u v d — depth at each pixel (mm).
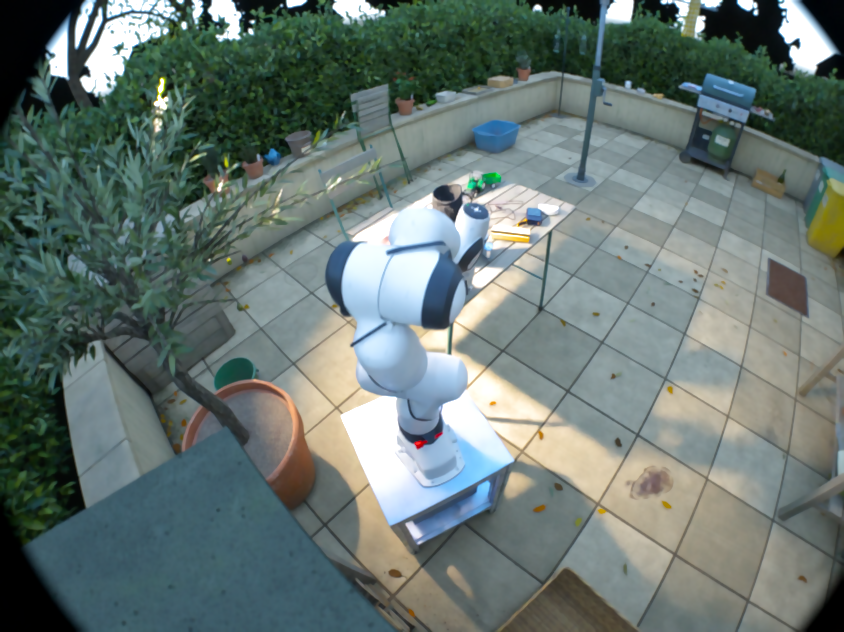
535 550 1289
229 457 439
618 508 1369
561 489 1452
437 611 1149
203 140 2341
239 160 2736
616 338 2006
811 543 1078
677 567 1158
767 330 1964
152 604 270
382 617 320
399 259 526
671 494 1375
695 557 1169
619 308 2165
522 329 2091
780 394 1636
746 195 3274
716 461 1444
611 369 1864
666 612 1045
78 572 266
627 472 1475
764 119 3462
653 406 1691
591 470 1501
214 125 2326
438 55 3510
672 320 2074
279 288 2438
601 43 2406
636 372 1838
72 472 1323
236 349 2074
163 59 1849
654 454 1516
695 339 1962
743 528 1206
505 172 3484
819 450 1368
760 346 1880
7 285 1371
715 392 1702
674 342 1957
